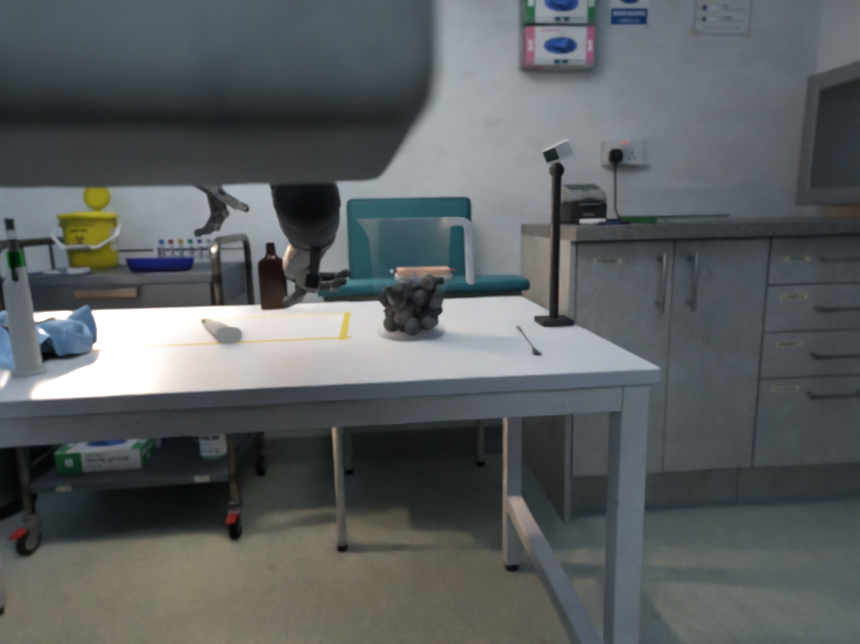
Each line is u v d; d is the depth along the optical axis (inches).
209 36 5.39
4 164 9.41
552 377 30.73
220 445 72.63
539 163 85.44
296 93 5.65
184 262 67.51
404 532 70.06
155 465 71.61
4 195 79.46
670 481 74.60
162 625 55.22
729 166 88.21
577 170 86.14
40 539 68.57
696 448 71.28
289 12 5.43
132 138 6.51
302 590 59.73
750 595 57.94
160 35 5.34
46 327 36.10
